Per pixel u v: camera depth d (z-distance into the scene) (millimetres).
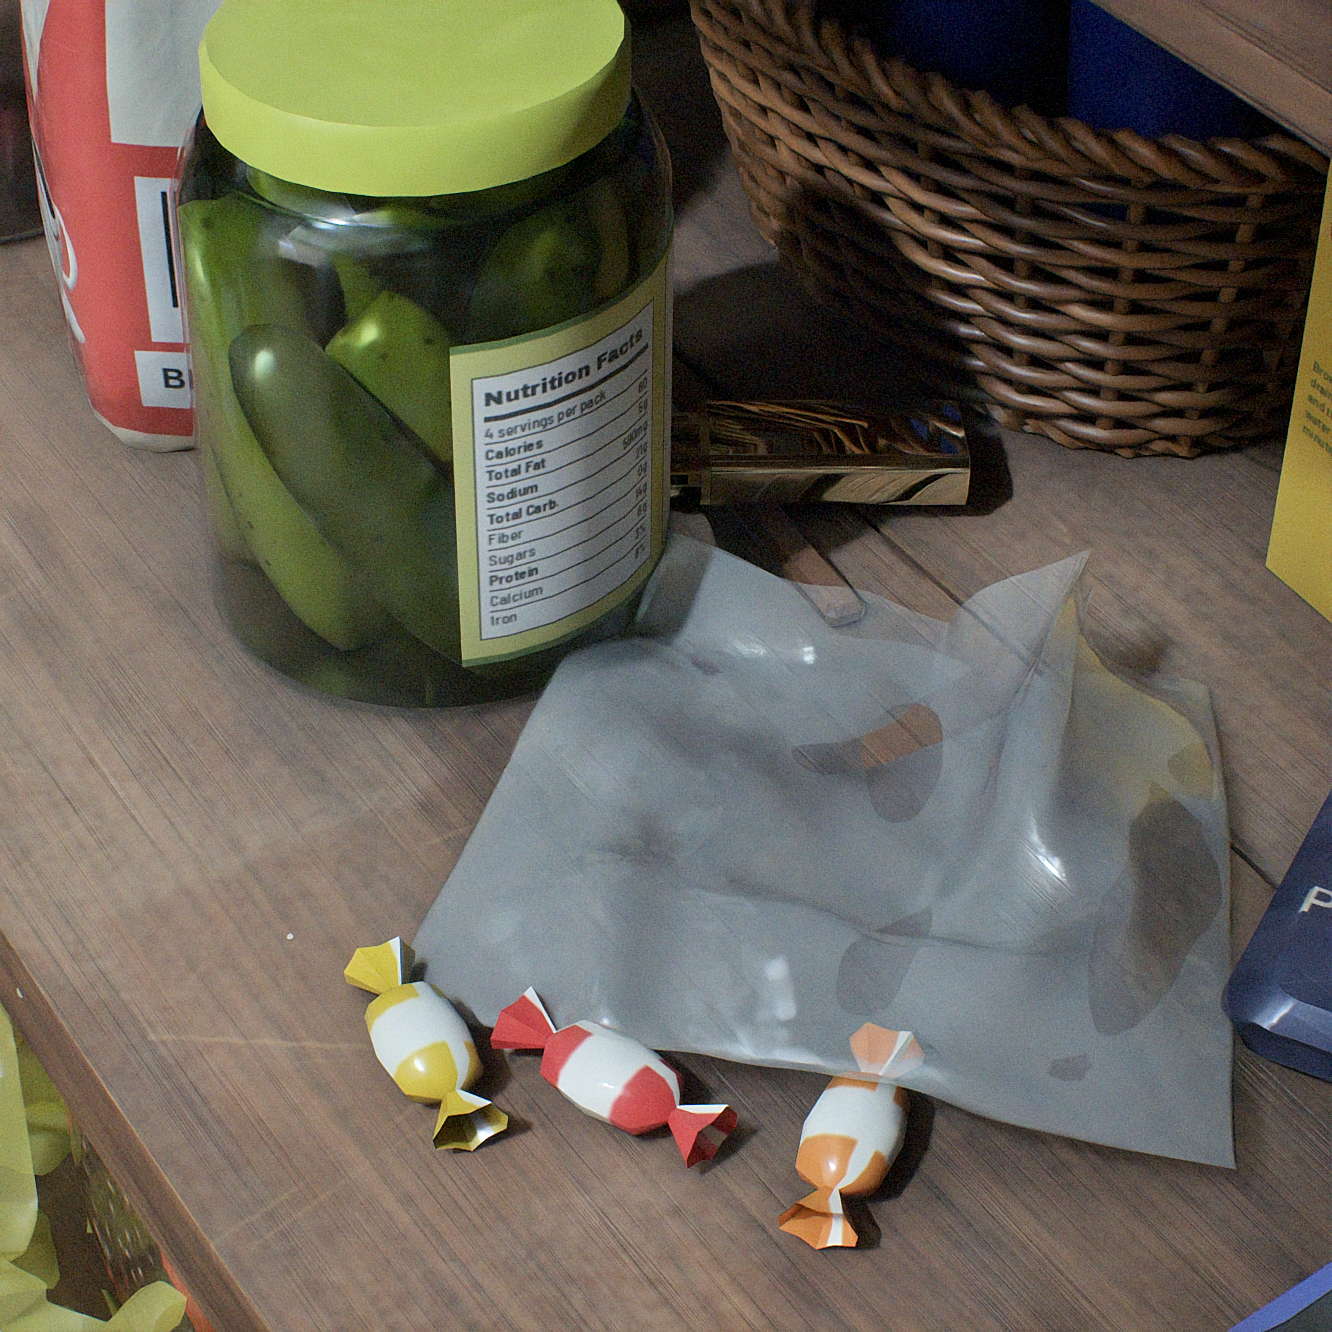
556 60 591
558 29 601
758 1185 559
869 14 857
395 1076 569
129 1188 591
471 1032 579
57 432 744
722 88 777
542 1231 550
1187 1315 534
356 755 651
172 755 651
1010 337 715
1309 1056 574
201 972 600
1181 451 733
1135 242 674
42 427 745
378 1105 573
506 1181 559
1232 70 184
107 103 666
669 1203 555
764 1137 568
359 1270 542
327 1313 534
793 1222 546
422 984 581
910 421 714
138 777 645
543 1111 573
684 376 763
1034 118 655
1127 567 704
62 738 655
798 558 696
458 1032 572
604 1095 562
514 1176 560
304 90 582
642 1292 539
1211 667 675
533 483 621
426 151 572
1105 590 697
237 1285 539
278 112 576
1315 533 681
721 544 709
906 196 708
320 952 605
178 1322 975
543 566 636
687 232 816
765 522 706
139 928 610
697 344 774
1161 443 732
